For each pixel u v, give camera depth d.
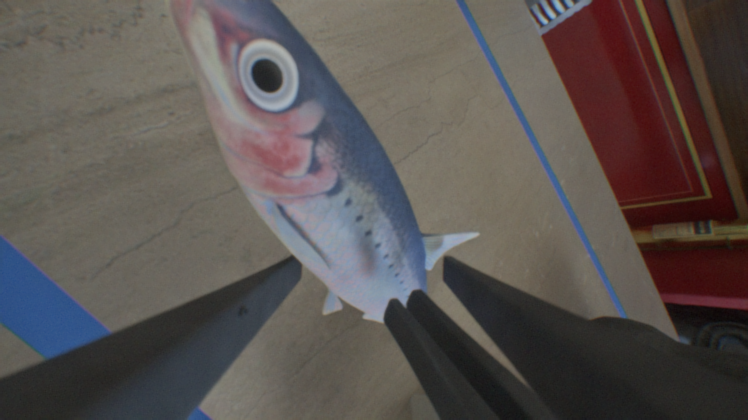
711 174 0.796
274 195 0.072
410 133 0.284
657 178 0.885
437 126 0.310
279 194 0.072
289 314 0.189
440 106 0.319
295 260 0.109
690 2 0.816
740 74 0.740
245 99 0.058
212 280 0.167
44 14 0.144
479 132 0.355
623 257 0.584
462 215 0.309
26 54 0.138
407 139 0.280
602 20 0.747
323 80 0.063
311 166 0.068
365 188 0.079
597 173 0.579
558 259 0.418
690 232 0.796
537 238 0.393
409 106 0.290
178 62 0.176
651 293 0.654
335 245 0.089
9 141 0.130
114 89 0.156
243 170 0.069
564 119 0.525
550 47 0.855
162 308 0.152
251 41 0.053
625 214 1.013
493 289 0.073
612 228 0.575
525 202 0.391
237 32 0.051
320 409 0.190
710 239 0.766
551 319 0.053
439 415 0.079
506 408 0.079
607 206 0.580
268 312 0.080
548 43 0.852
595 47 0.790
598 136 0.918
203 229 0.169
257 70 0.054
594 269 0.488
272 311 0.084
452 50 0.352
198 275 0.164
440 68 0.331
